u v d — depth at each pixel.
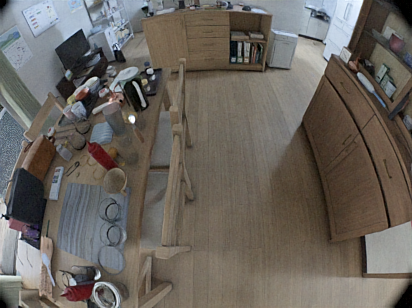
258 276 0.987
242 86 2.027
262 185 1.361
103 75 2.553
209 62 2.109
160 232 0.799
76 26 1.848
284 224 1.173
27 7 0.736
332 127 1.081
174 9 1.575
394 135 0.475
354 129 0.809
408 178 0.355
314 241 1.056
